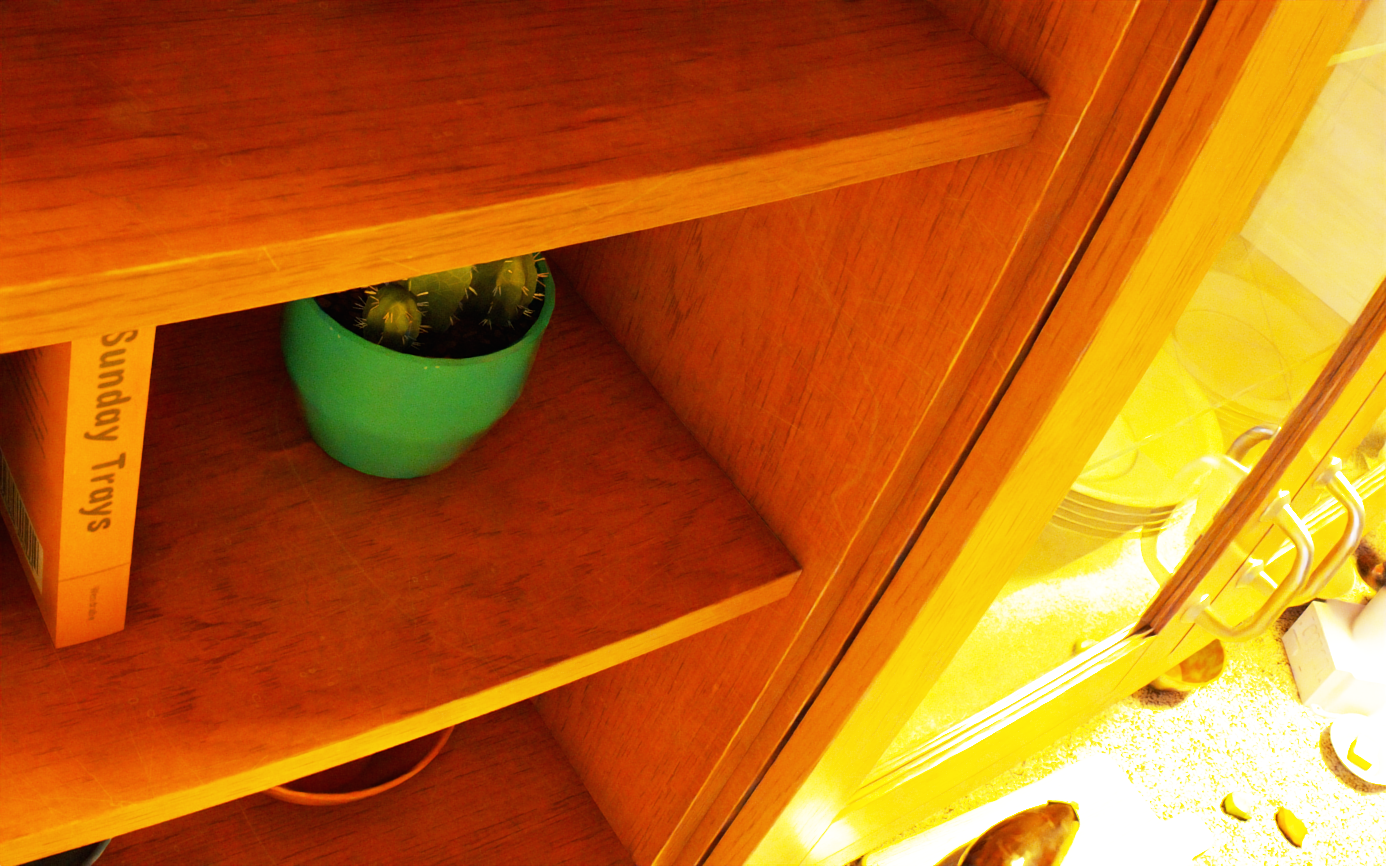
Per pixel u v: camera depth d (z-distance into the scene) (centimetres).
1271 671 152.7
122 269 28.2
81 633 44.6
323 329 49.7
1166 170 41.3
